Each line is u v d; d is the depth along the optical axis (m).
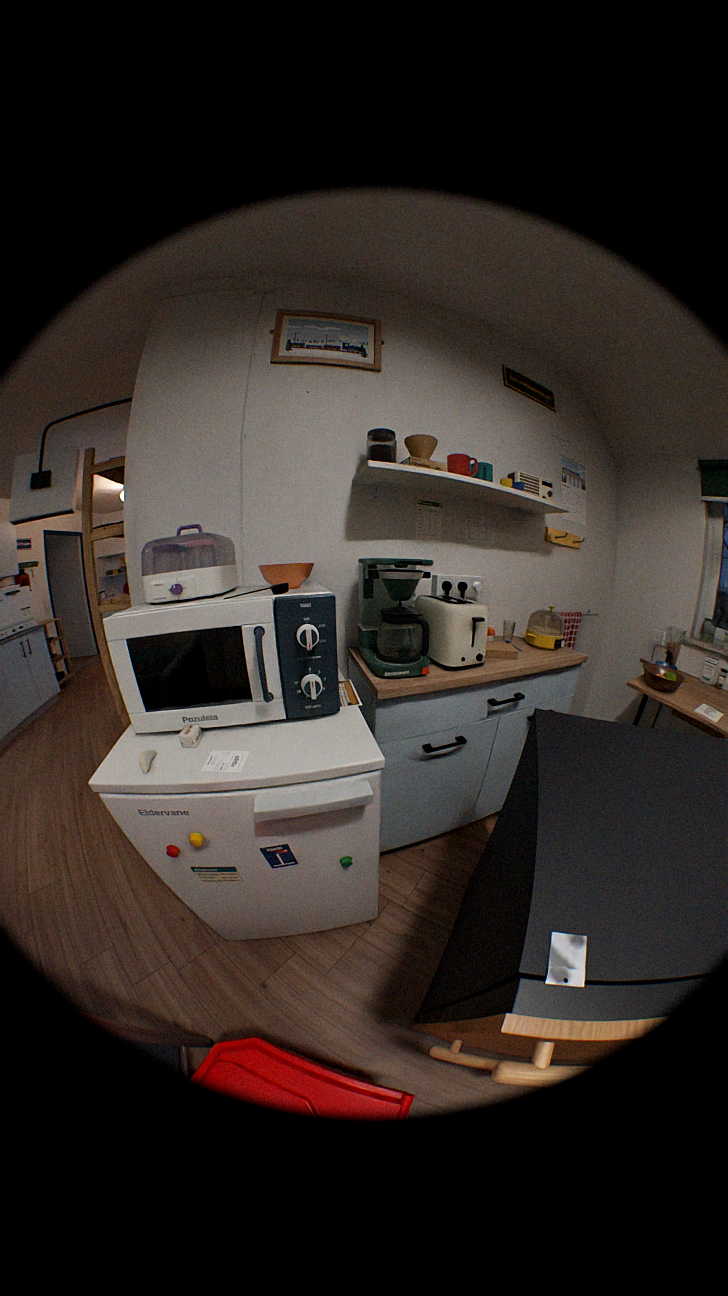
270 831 0.442
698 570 0.849
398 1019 0.388
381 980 0.521
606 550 1.306
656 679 0.803
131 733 0.454
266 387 0.630
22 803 0.727
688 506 0.812
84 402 0.717
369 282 0.510
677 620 1.016
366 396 0.732
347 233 0.264
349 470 0.812
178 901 0.676
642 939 0.111
